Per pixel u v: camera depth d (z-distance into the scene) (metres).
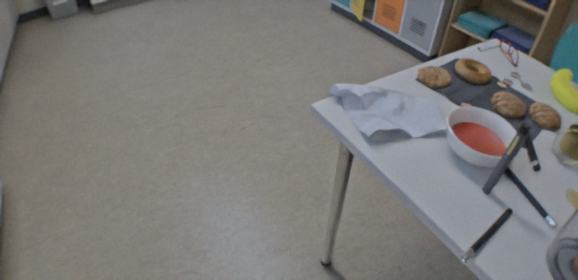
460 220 0.514
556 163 0.613
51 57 2.360
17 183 1.431
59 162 1.546
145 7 3.079
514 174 0.573
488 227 0.503
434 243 1.283
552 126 0.679
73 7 2.962
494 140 0.617
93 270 1.148
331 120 0.691
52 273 1.121
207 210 1.379
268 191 1.464
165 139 1.690
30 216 1.300
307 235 1.307
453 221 0.513
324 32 2.662
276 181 1.507
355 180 1.522
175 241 1.265
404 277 1.178
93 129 1.736
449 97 0.759
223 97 1.968
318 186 1.492
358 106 0.713
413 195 0.551
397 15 2.367
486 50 0.974
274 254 1.242
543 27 1.575
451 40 2.240
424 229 1.332
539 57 1.806
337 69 2.234
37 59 2.344
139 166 1.547
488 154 0.587
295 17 2.878
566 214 0.519
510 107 0.706
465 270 1.192
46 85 2.064
